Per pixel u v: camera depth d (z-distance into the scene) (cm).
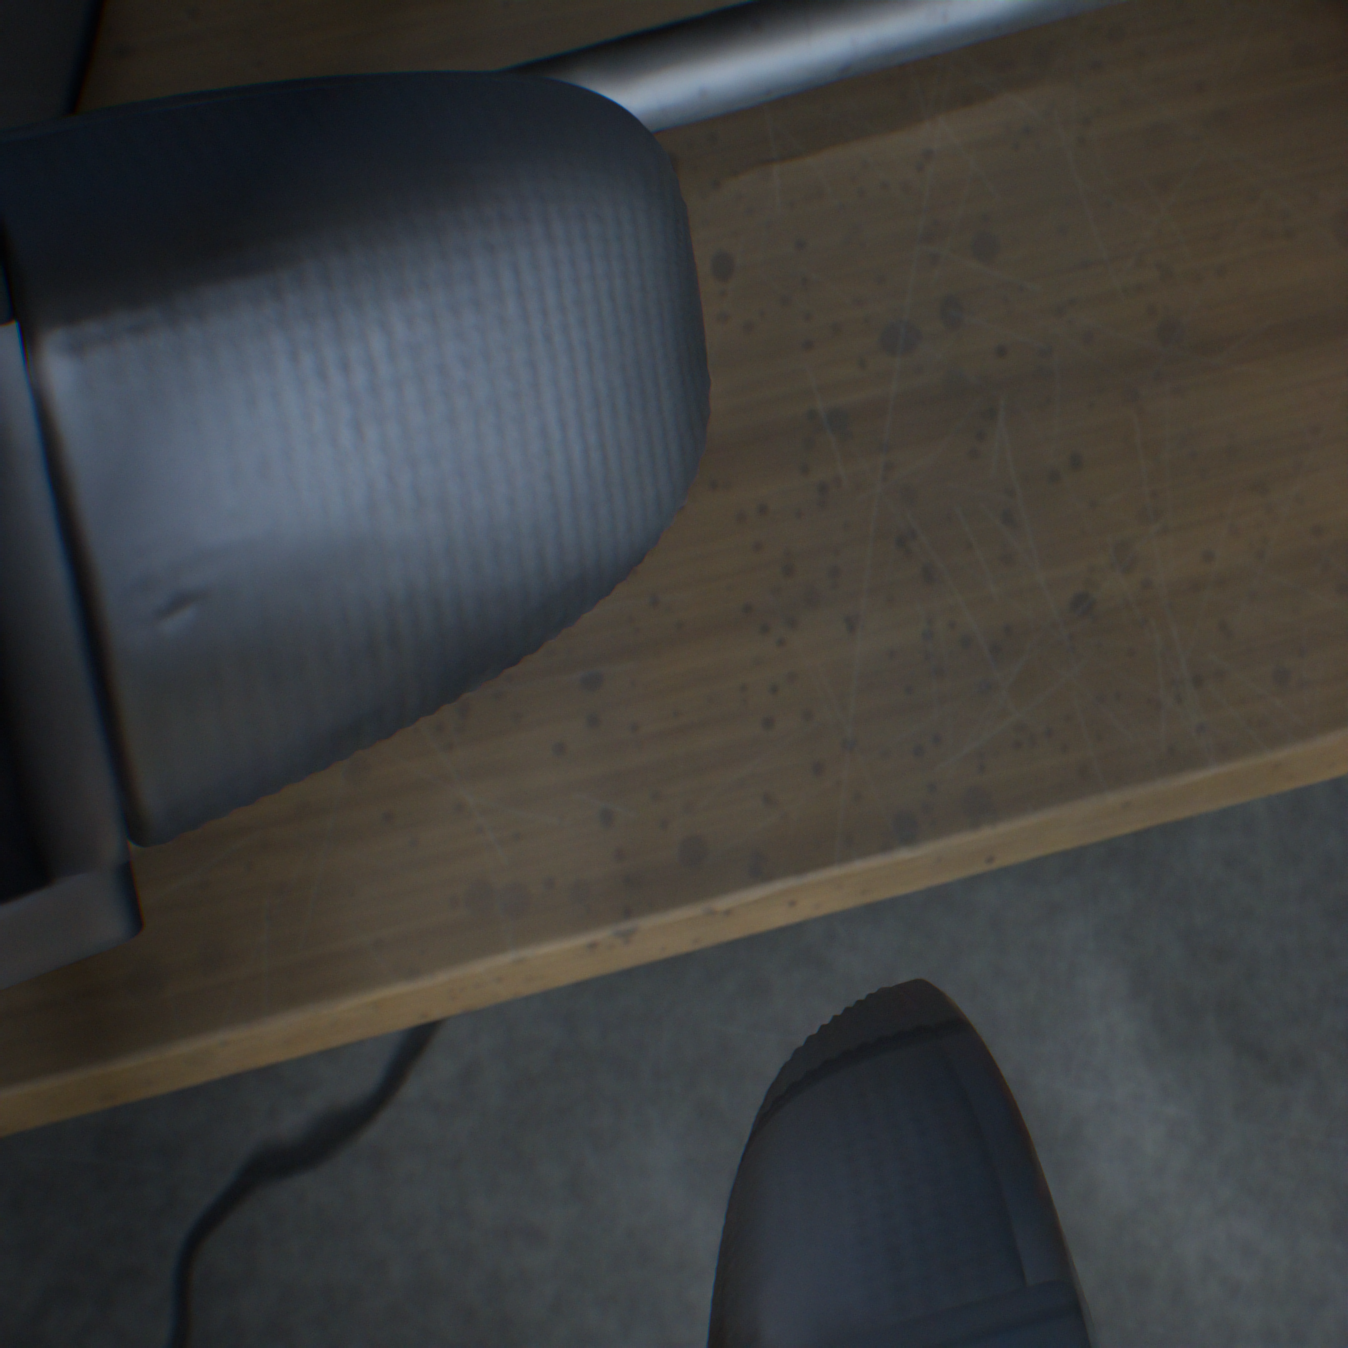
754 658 69.2
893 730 69.0
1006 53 74.3
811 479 70.6
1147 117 74.2
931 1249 12.8
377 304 14.3
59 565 13.9
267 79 72.4
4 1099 65.0
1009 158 73.5
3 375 13.6
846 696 69.1
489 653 15.1
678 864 67.6
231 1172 87.1
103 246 13.9
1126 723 69.5
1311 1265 89.1
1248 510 71.3
